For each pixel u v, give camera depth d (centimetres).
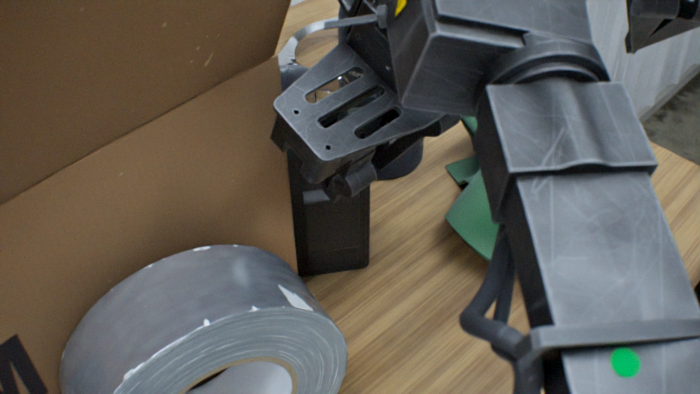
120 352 29.2
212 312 29.8
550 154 18.8
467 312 17.9
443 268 51.4
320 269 50.7
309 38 77.9
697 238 53.2
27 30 20.4
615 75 195.2
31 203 27.6
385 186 58.9
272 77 35.8
